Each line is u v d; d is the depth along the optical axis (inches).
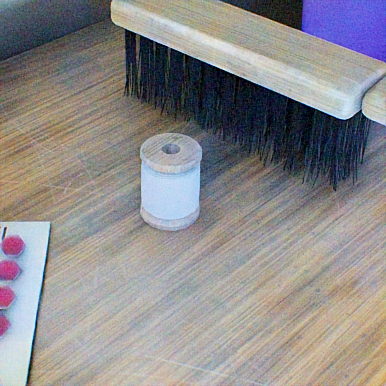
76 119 18.10
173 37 16.86
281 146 17.65
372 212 15.96
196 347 12.98
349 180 16.77
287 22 29.40
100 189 16.12
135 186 16.26
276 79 15.66
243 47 16.06
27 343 12.73
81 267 14.32
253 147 17.56
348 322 13.57
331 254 14.92
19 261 14.20
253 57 15.85
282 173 16.86
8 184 16.11
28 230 14.87
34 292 13.62
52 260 14.42
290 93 15.59
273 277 14.35
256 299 13.90
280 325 13.44
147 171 14.69
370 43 20.91
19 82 19.26
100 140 17.49
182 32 16.68
